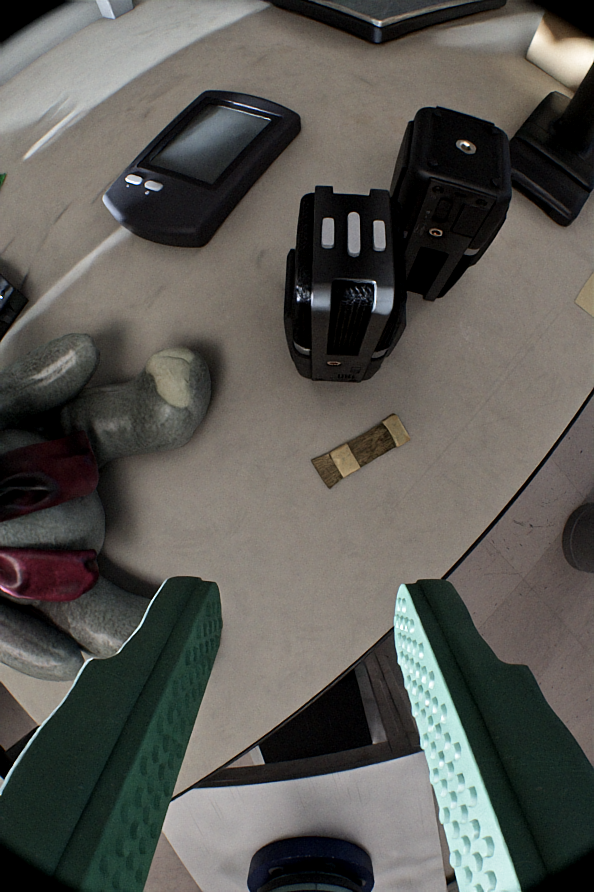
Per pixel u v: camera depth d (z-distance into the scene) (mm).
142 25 340
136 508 284
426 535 278
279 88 317
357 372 261
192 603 80
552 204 283
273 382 290
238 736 268
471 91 314
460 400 286
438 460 283
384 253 160
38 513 205
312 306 166
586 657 1105
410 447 284
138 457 288
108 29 343
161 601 79
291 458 285
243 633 275
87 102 325
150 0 350
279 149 298
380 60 320
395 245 165
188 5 343
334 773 443
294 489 283
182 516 283
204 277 298
